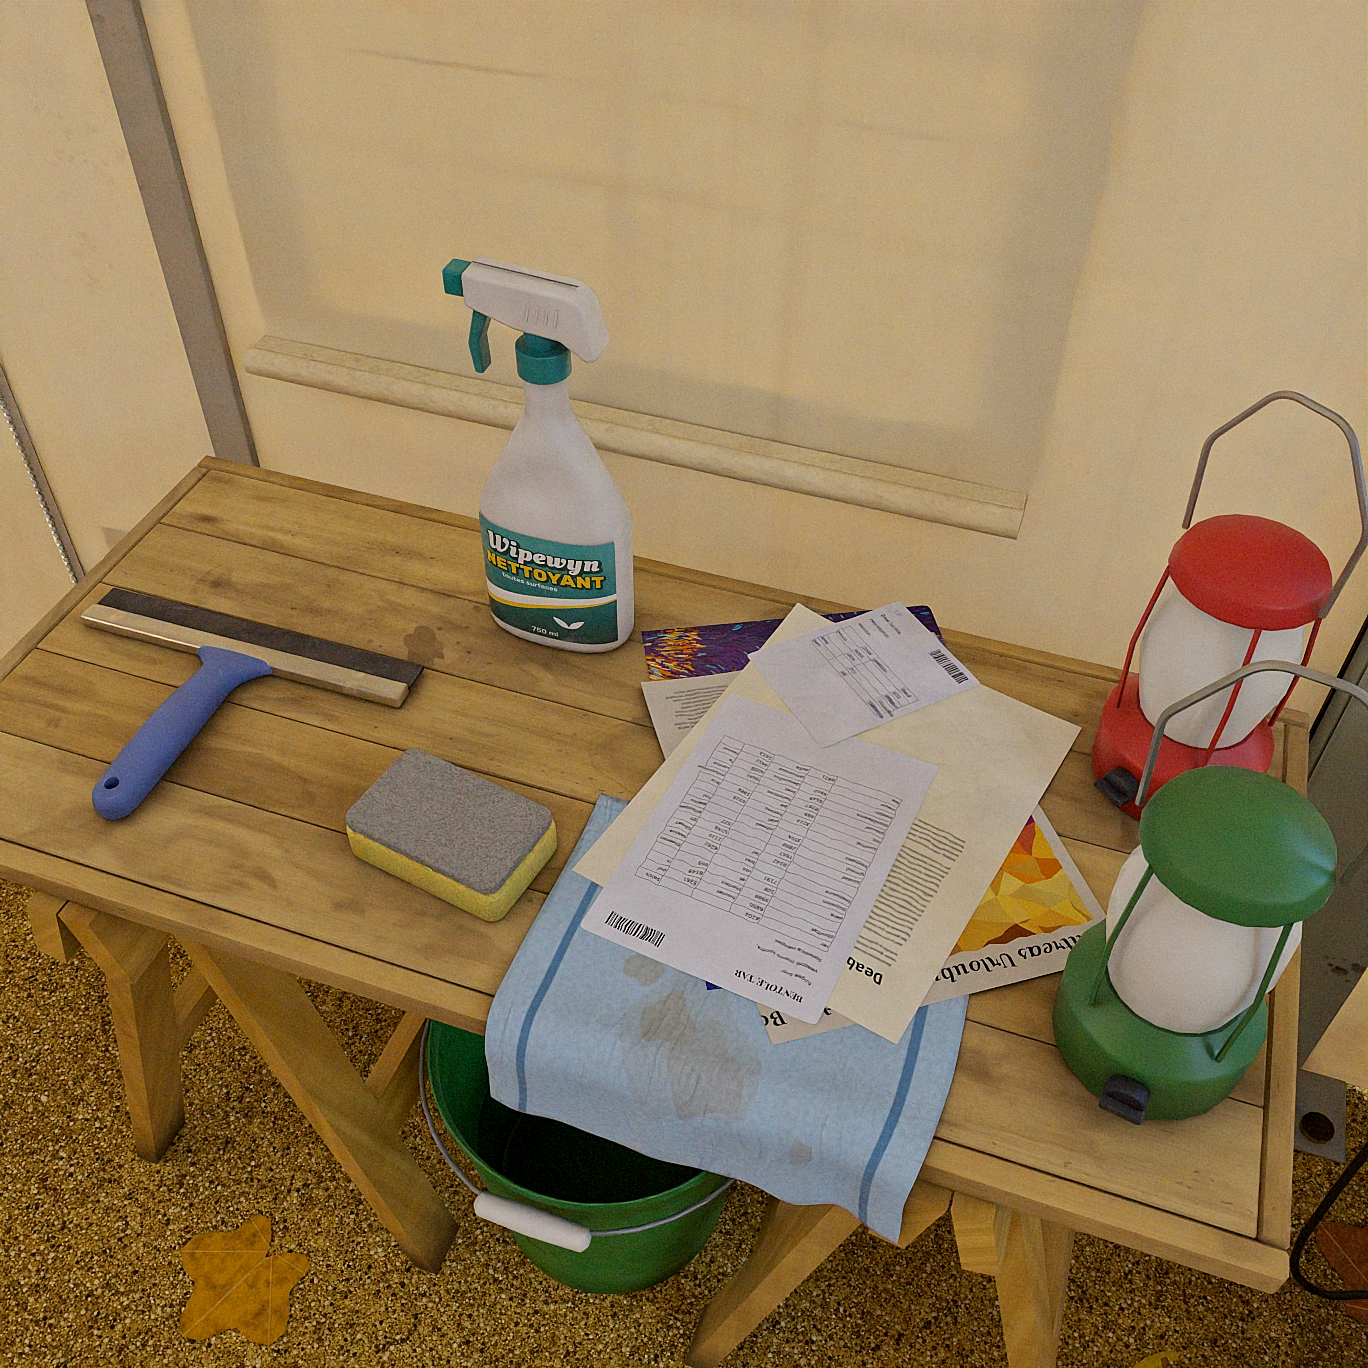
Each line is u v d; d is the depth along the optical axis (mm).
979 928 790
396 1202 1137
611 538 879
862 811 849
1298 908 592
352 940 784
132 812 849
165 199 1060
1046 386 913
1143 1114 682
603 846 830
